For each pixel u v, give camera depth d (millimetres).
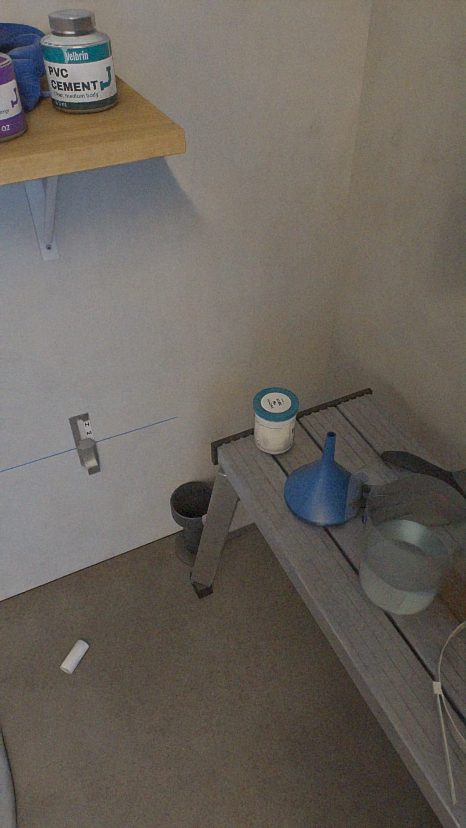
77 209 861
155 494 1327
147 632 1263
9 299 899
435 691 665
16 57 642
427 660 710
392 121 899
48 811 1029
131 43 761
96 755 1093
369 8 867
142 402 1143
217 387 1206
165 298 1020
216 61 819
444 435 1015
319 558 813
